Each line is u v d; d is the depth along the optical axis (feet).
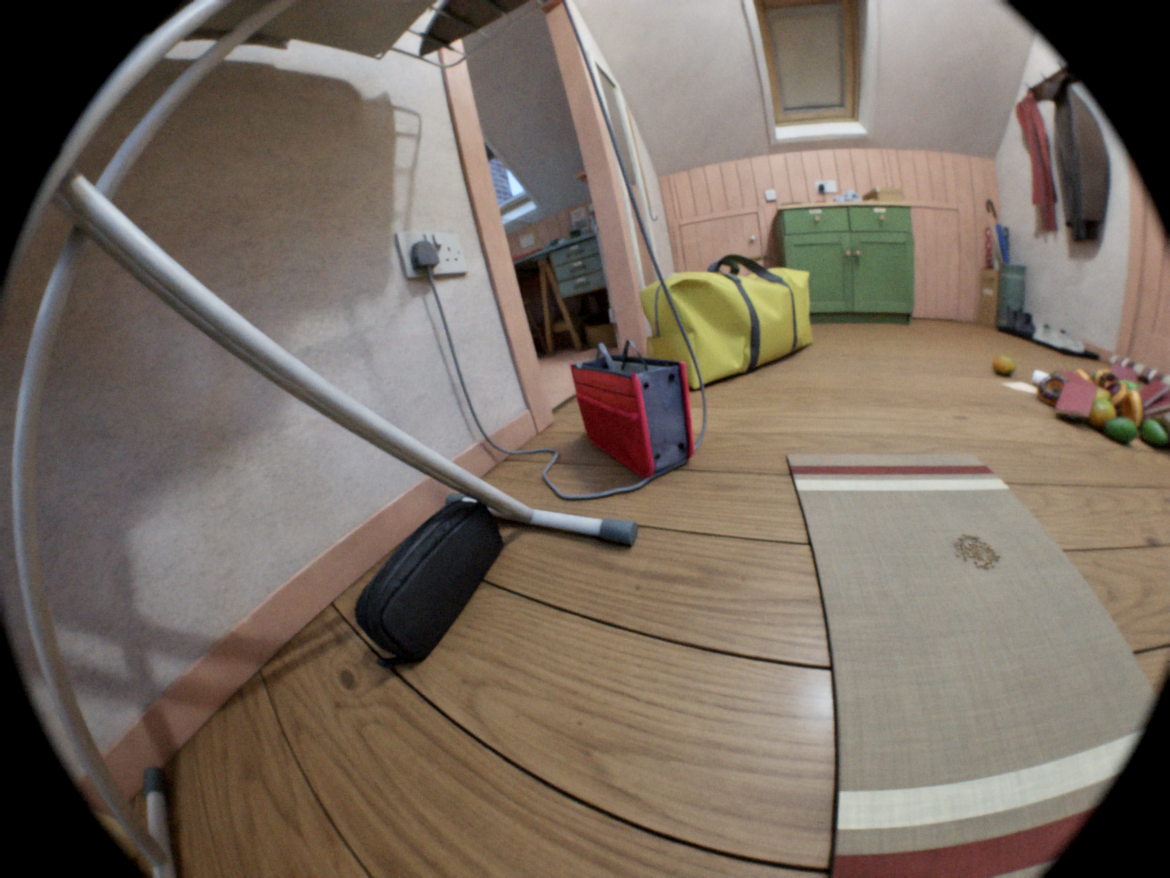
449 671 0.839
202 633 0.631
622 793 0.483
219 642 0.675
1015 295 2.812
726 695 0.639
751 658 0.719
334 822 0.368
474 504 1.227
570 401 3.366
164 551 0.552
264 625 0.870
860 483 1.153
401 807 0.449
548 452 2.248
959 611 0.528
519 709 0.709
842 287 4.783
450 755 0.593
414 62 1.052
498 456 2.240
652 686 0.712
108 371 0.343
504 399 2.316
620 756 0.563
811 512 1.100
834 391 2.170
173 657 0.490
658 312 2.757
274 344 0.511
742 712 0.588
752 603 0.859
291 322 1.004
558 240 6.440
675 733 0.587
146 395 0.495
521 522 1.527
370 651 0.924
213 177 0.492
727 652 0.749
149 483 0.519
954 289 4.214
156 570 0.511
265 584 0.925
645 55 3.329
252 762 0.444
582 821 0.435
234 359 0.806
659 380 1.455
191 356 0.641
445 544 1.032
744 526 1.168
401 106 1.133
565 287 6.615
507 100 4.463
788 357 3.353
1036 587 0.411
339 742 0.592
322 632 1.014
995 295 3.377
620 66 3.627
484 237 1.923
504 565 1.265
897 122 2.823
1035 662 0.275
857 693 0.504
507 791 0.508
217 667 0.636
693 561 1.076
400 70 1.006
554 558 1.248
